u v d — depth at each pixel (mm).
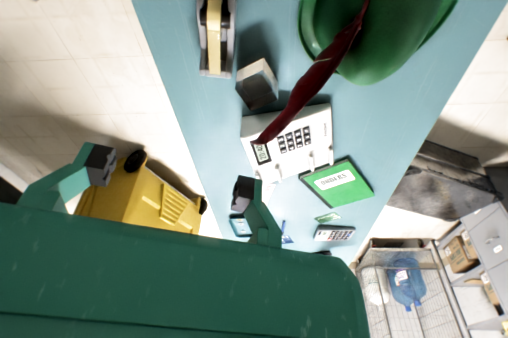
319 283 131
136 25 1379
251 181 166
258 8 456
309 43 497
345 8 385
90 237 112
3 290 94
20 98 1772
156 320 103
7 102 1803
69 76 1629
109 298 102
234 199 168
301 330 116
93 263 107
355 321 122
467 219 2301
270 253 133
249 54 520
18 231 105
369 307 3523
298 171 726
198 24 438
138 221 1879
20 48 1499
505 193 2001
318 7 433
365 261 3393
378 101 596
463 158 1994
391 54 377
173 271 114
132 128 1951
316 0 440
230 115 641
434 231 3063
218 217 1044
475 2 439
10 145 2145
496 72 1519
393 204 1977
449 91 570
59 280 100
